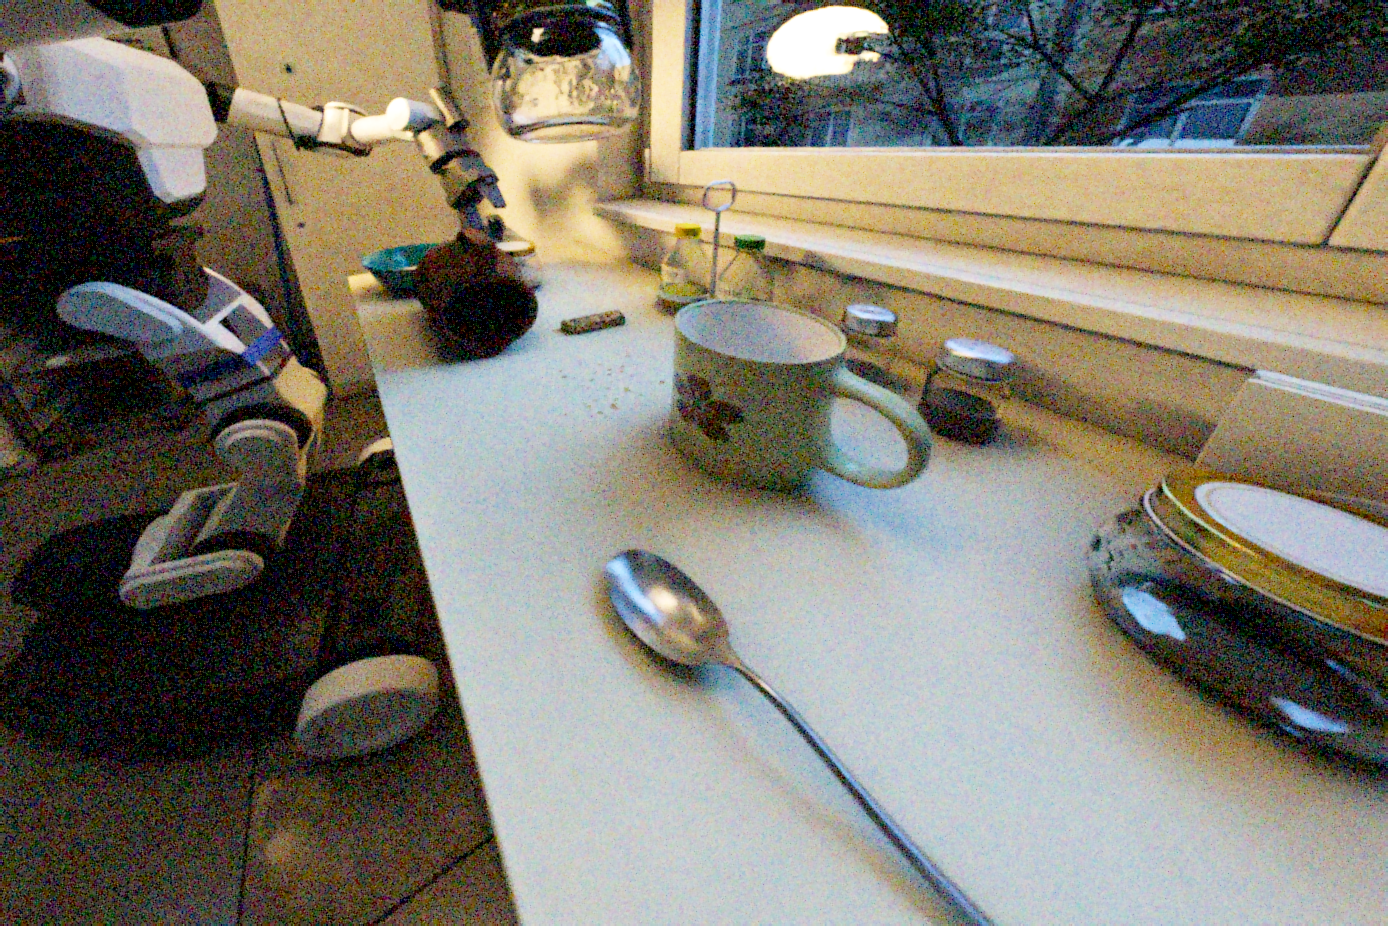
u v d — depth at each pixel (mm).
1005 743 154
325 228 1402
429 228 1552
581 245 889
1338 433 183
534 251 626
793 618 196
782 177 561
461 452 312
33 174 471
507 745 160
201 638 715
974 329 358
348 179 1389
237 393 669
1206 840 132
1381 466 176
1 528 1109
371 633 680
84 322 556
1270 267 290
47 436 1302
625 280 663
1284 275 286
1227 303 274
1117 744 153
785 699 155
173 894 547
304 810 611
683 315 308
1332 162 255
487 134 1238
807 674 176
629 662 183
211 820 606
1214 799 139
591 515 255
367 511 928
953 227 433
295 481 701
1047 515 241
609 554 231
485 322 500
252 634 717
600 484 277
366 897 538
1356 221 253
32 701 642
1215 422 264
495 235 792
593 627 197
